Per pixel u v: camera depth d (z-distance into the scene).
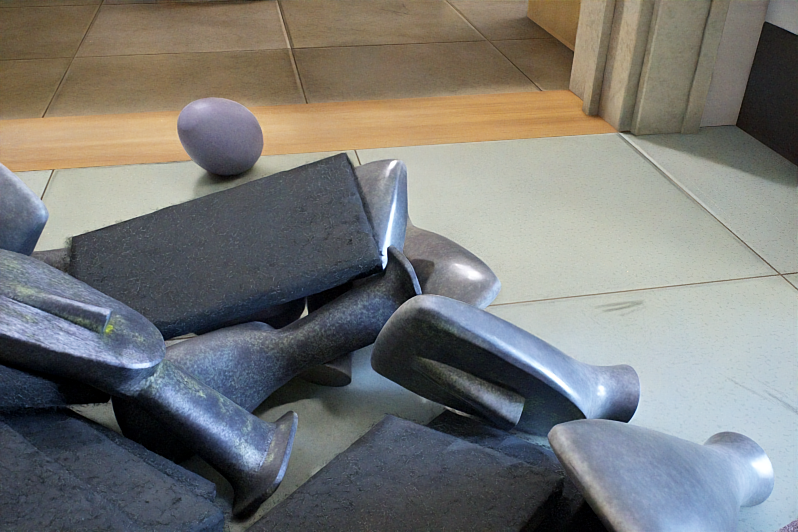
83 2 1.088
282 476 0.319
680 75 0.680
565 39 0.949
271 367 0.355
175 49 0.906
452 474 0.306
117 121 0.711
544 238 0.541
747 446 0.331
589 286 0.490
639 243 0.538
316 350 0.361
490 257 0.518
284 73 0.838
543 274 0.501
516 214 0.571
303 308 0.424
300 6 1.093
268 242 0.380
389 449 0.324
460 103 0.769
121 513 0.229
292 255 0.373
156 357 0.307
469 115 0.742
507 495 0.291
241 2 1.106
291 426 0.341
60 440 0.286
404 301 0.366
